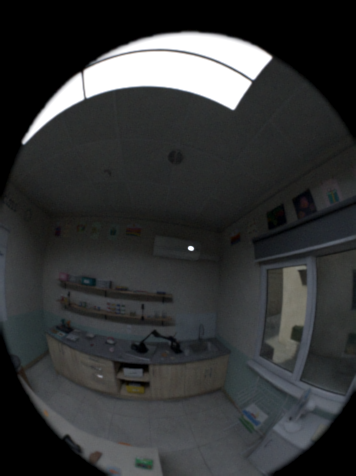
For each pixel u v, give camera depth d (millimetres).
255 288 1440
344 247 361
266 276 1299
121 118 488
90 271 1705
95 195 1383
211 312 2317
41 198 808
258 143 682
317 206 596
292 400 470
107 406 870
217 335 2237
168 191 1513
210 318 2286
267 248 1213
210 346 2064
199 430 838
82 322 1535
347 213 264
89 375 1012
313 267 695
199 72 215
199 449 516
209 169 1118
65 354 907
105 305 1741
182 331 2098
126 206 1823
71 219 1604
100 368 1101
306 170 622
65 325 1325
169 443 592
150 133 700
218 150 869
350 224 252
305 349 613
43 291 1201
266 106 333
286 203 970
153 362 1350
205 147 857
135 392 1278
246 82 213
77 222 1657
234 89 297
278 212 1071
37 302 968
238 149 811
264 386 903
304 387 435
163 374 1398
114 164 952
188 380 1490
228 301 2030
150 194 1570
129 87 251
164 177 1262
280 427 267
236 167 1021
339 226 368
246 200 1534
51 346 794
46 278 1275
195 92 370
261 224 1384
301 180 719
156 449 283
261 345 1198
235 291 1867
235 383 1413
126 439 465
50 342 802
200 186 1402
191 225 2370
